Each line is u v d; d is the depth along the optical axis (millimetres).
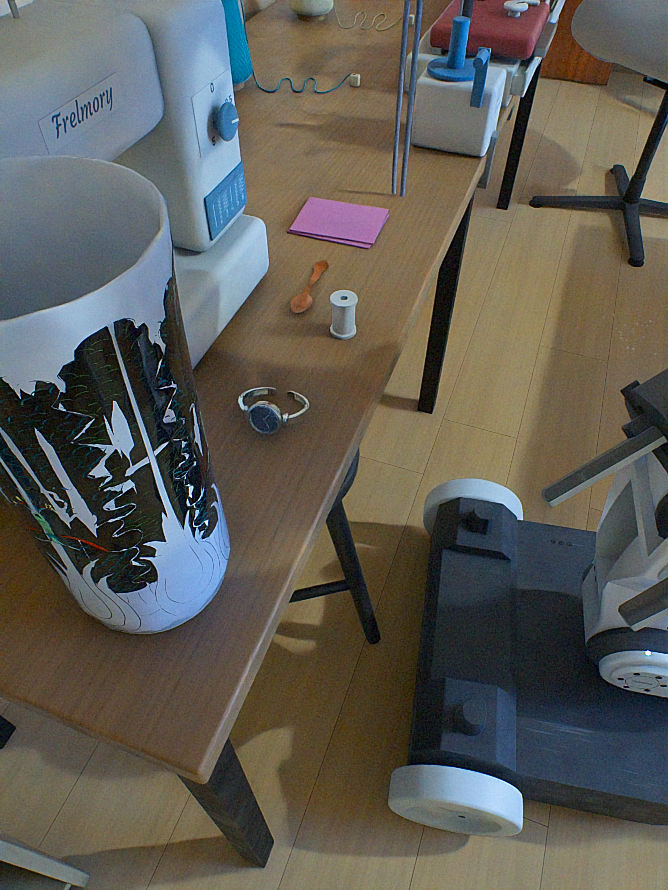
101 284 352
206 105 544
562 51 2951
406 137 707
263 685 1161
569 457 1518
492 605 1060
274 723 1118
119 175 300
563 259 2061
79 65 420
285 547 498
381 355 646
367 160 922
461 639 1021
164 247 264
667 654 858
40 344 235
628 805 927
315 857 988
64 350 242
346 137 970
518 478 1476
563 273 2010
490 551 1109
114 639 449
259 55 1193
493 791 879
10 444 276
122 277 241
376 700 1145
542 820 1023
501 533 1128
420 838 1006
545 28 1069
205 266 617
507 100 1035
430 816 994
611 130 2691
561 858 990
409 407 1622
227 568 486
